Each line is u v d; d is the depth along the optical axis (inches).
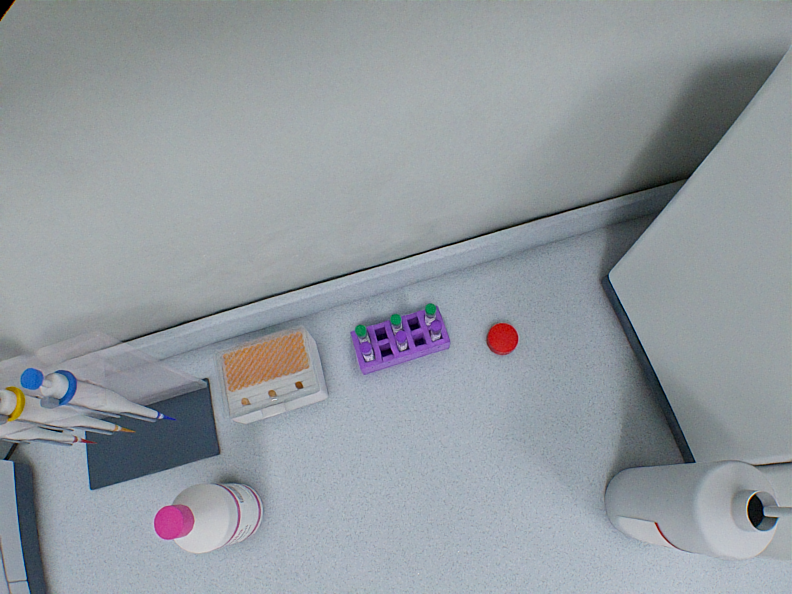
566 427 22.56
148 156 13.09
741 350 15.64
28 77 9.30
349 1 10.75
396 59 12.87
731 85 18.59
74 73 9.81
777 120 11.43
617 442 22.19
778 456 14.85
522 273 25.81
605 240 26.48
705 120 20.80
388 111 14.70
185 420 22.85
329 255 22.01
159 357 24.02
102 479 21.74
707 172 14.88
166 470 22.20
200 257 18.79
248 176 15.39
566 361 23.83
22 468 21.11
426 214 21.32
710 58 16.51
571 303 25.04
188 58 10.71
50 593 19.74
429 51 12.95
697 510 13.51
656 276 19.70
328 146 15.32
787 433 14.18
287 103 13.12
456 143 17.26
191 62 10.84
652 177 24.91
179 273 19.33
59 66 9.47
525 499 21.35
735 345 15.89
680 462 21.69
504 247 24.95
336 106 13.83
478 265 26.07
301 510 21.42
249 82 12.01
